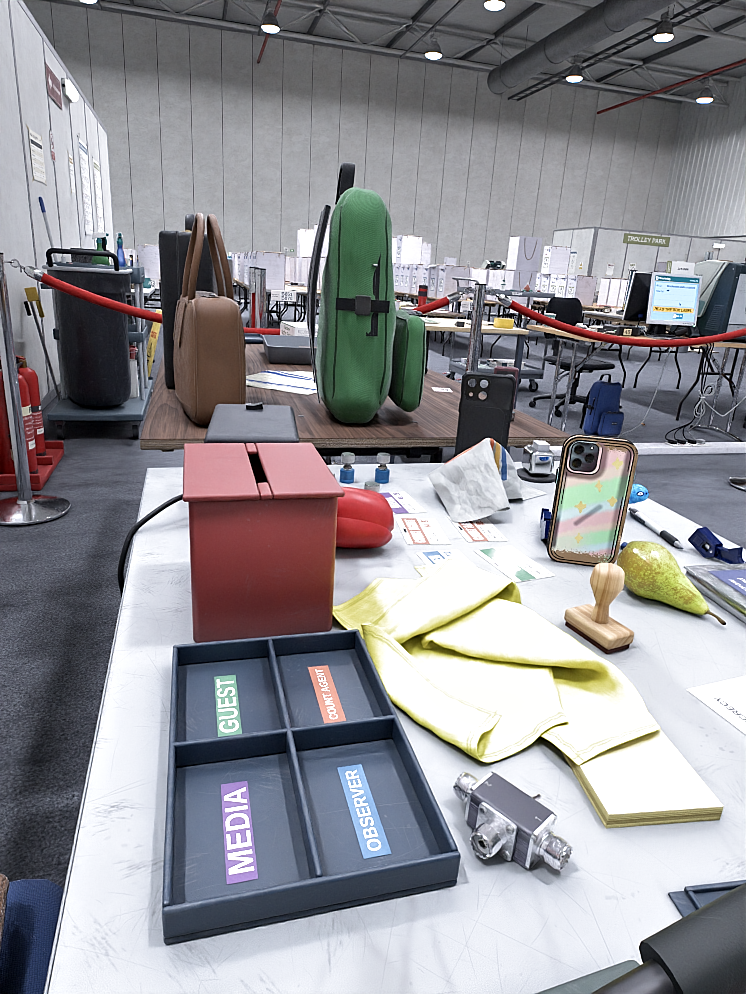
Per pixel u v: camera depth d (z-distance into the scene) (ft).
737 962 0.656
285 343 6.854
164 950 1.001
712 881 1.182
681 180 93.216
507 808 1.204
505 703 1.622
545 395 18.023
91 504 9.131
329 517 1.770
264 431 2.536
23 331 12.834
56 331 12.432
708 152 88.099
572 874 1.177
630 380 24.802
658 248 59.567
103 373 11.868
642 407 19.379
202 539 1.695
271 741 1.381
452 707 1.590
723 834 1.286
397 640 1.759
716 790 1.398
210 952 1.003
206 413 3.505
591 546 2.441
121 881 1.106
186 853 1.151
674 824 1.302
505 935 1.059
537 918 1.091
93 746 1.405
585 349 35.363
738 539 9.463
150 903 1.072
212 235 3.796
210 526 1.689
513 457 13.000
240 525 1.710
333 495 1.738
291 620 1.846
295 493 1.710
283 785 1.316
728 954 0.659
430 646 1.836
